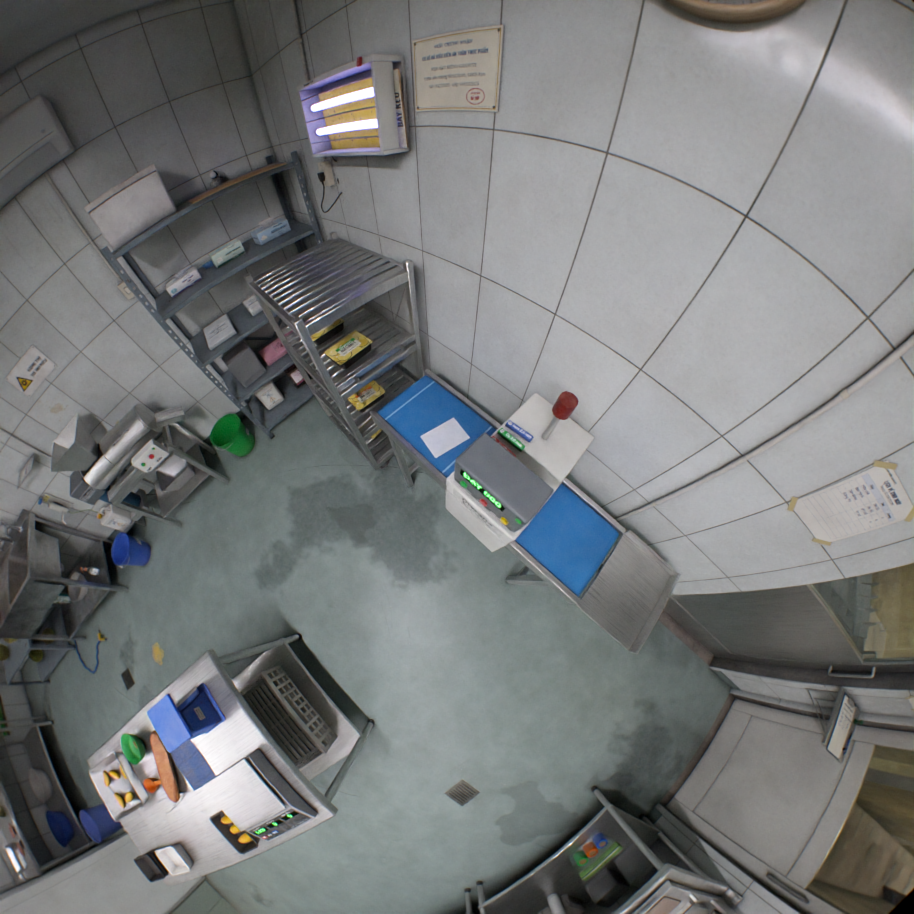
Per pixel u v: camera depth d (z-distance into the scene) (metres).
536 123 0.377
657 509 0.903
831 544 0.346
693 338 0.480
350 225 1.120
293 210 1.375
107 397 1.140
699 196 0.286
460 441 1.168
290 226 1.339
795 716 0.514
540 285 0.711
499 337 0.992
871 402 0.189
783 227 0.204
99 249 0.678
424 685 1.316
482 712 1.230
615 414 0.813
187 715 0.498
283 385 2.219
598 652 1.357
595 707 1.187
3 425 0.549
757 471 0.497
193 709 0.537
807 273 0.211
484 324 1.002
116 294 0.893
